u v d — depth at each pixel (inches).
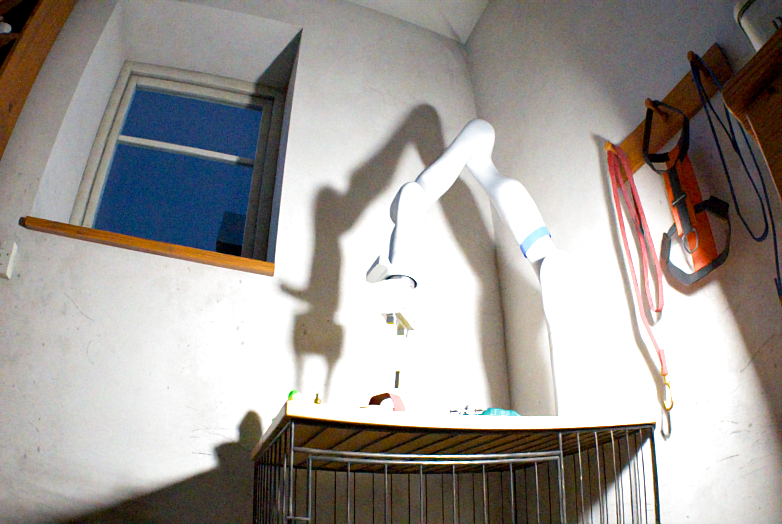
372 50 68.83
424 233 59.02
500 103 65.12
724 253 26.19
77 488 33.63
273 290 48.80
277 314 48.01
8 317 35.76
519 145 59.34
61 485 32.98
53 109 45.42
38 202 42.21
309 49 64.02
